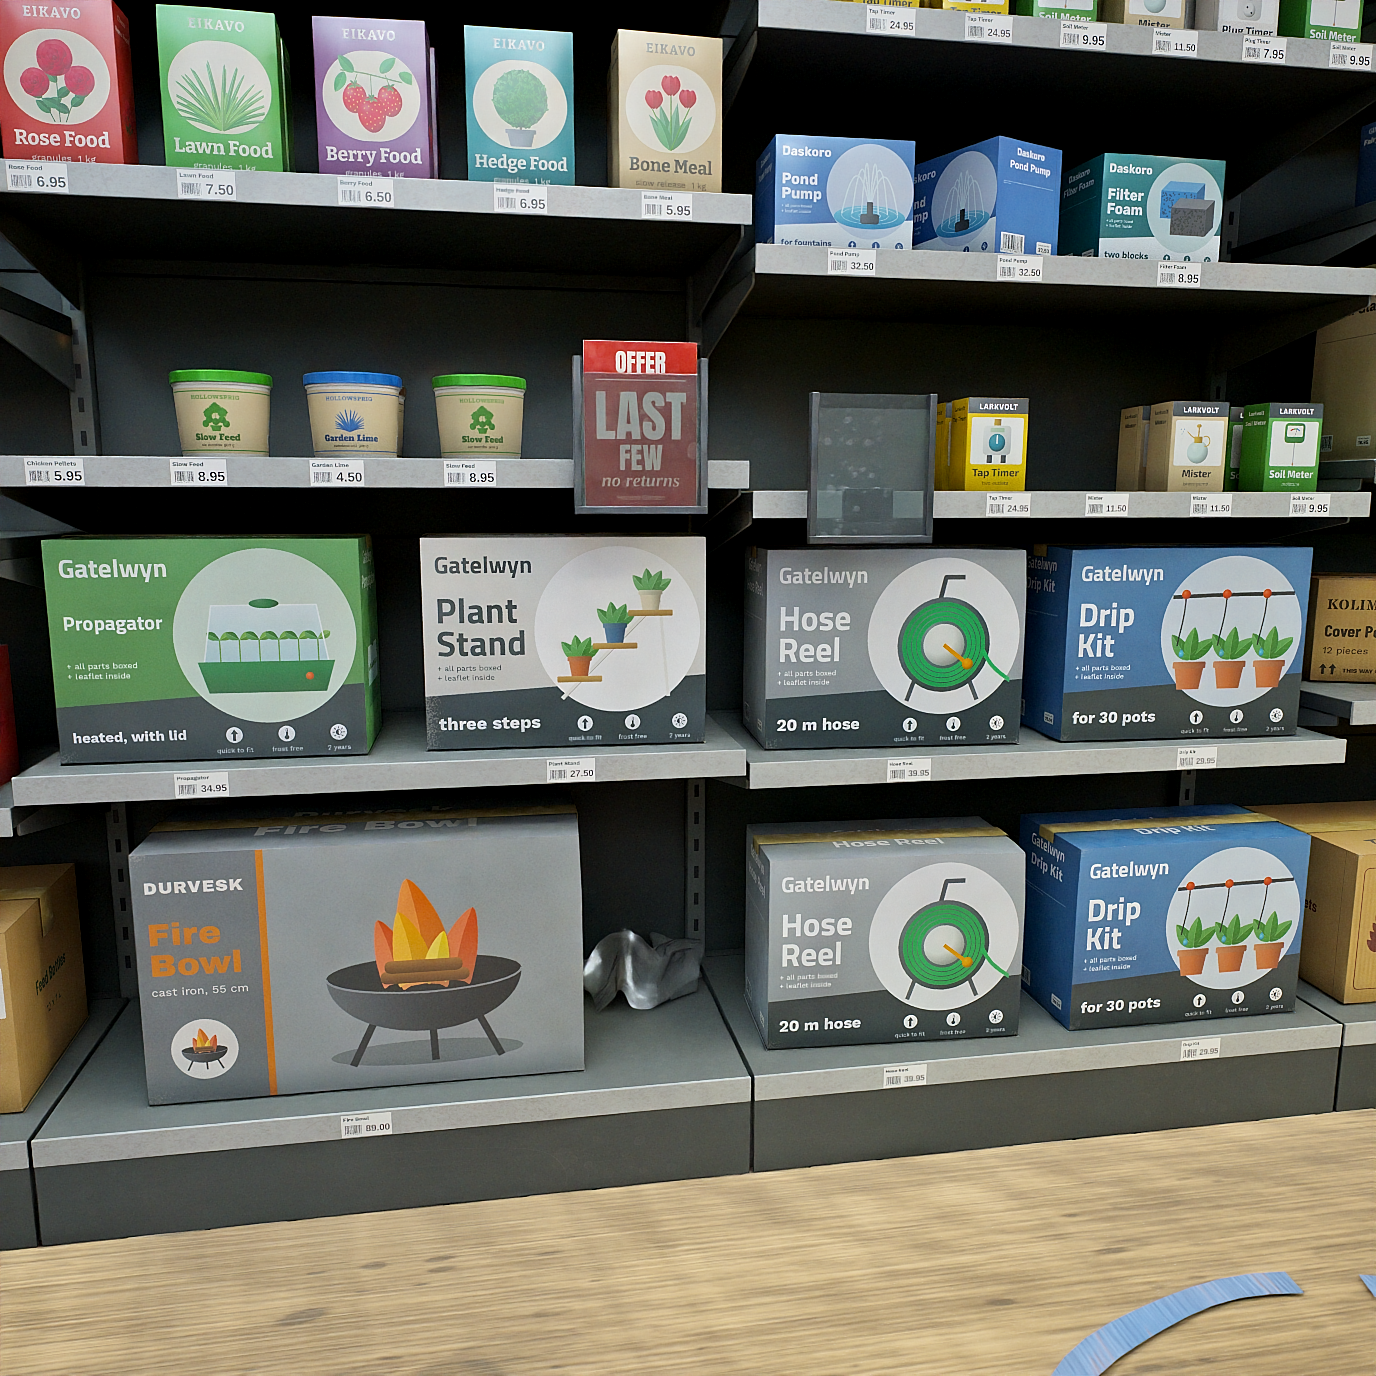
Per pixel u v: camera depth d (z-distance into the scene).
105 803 1.800
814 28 1.447
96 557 1.459
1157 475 1.717
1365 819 2.003
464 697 1.575
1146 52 1.526
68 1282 0.246
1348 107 1.708
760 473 1.947
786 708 1.671
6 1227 1.468
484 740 1.589
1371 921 1.833
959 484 1.656
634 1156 1.607
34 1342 0.229
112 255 1.702
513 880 1.570
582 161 1.815
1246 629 1.743
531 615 1.569
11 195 1.366
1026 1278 0.248
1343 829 1.937
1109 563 1.697
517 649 1.573
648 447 1.475
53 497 1.574
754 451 1.939
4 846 1.831
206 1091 1.547
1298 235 1.837
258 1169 1.514
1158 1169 0.288
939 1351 0.227
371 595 1.634
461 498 1.867
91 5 1.355
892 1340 0.230
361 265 1.773
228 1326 0.233
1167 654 1.732
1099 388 2.029
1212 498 1.649
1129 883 1.733
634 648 1.597
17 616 1.779
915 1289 0.245
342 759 1.532
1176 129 1.858
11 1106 1.518
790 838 1.748
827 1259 0.254
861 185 1.557
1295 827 1.951
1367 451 1.760
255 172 1.362
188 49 1.383
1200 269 1.589
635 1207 0.273
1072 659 1.714
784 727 1.675
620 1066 1.650
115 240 1.603
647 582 1.584
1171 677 1.739
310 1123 1.514
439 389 1.513
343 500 1.836
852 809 2.078
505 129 1.459
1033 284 1.606
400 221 1.492
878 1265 0.252
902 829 1.800
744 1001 1.864
